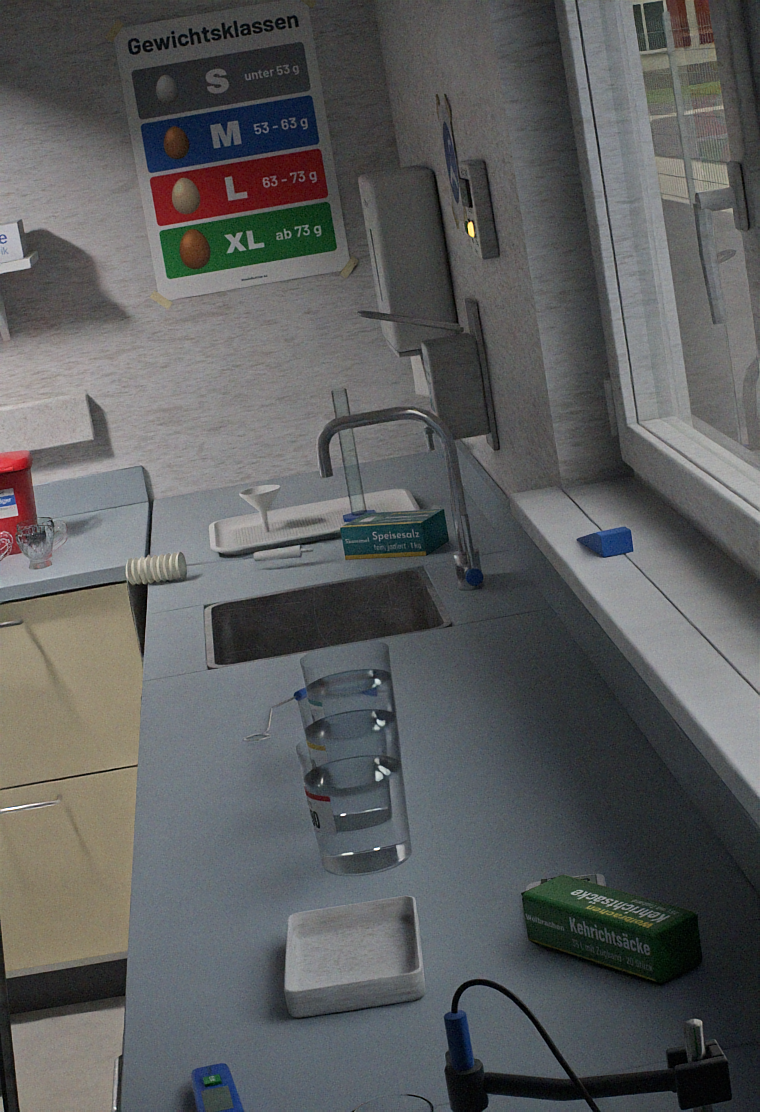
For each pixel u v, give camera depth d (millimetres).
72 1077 4093
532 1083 1300
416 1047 1928
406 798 2596
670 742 2497
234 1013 2063
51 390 4752
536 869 2304
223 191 4694
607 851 2320
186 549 4230
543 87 3031
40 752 4257
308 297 4760
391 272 4080
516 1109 1781
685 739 2397
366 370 4804
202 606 3740
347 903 2297
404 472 4645
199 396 4783
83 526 4642
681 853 2279
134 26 4606
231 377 4781
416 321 3774
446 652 3201
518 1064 1862
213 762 2859
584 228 3077
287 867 2432
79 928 4338
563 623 3243
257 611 3751
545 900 2076
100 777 4278
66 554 4375
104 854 4311
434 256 4081
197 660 3388
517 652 3139
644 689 2615
